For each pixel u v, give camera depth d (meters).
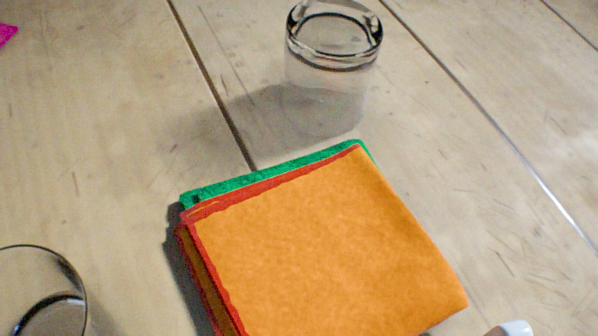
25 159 0.371
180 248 0.328
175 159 0.380
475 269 0.337
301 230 0.326
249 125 0.405
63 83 0.424
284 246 0.318
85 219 0.343
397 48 0.479
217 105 0.419
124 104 0.412
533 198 0.378
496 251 0.347
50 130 0.390
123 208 0.350
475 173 0.390
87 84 0.425
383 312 0.292
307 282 0.304
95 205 0.350
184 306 0.309
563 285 0.332
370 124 0.415
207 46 0.463
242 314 0.289
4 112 0.400
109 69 0.438
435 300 0.293
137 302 0.308
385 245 0.320
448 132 0.415
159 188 0.363
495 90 0.453
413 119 0.422
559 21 0.541
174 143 0.390
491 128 0.422
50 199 0.350
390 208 0.333
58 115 0.401
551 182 0.389
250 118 0.410
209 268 0.307
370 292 0.301
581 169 0.401
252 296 0.296
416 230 0.320
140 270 0.322
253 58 0.456
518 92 0.454
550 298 0.325
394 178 0.382
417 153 0.399
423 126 0.417
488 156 0.402
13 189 0.353
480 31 0.510
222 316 0.294
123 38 0.465
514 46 0.500
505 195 0.378
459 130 0.418
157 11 0.494
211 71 0.442
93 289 0.311
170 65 0.444
